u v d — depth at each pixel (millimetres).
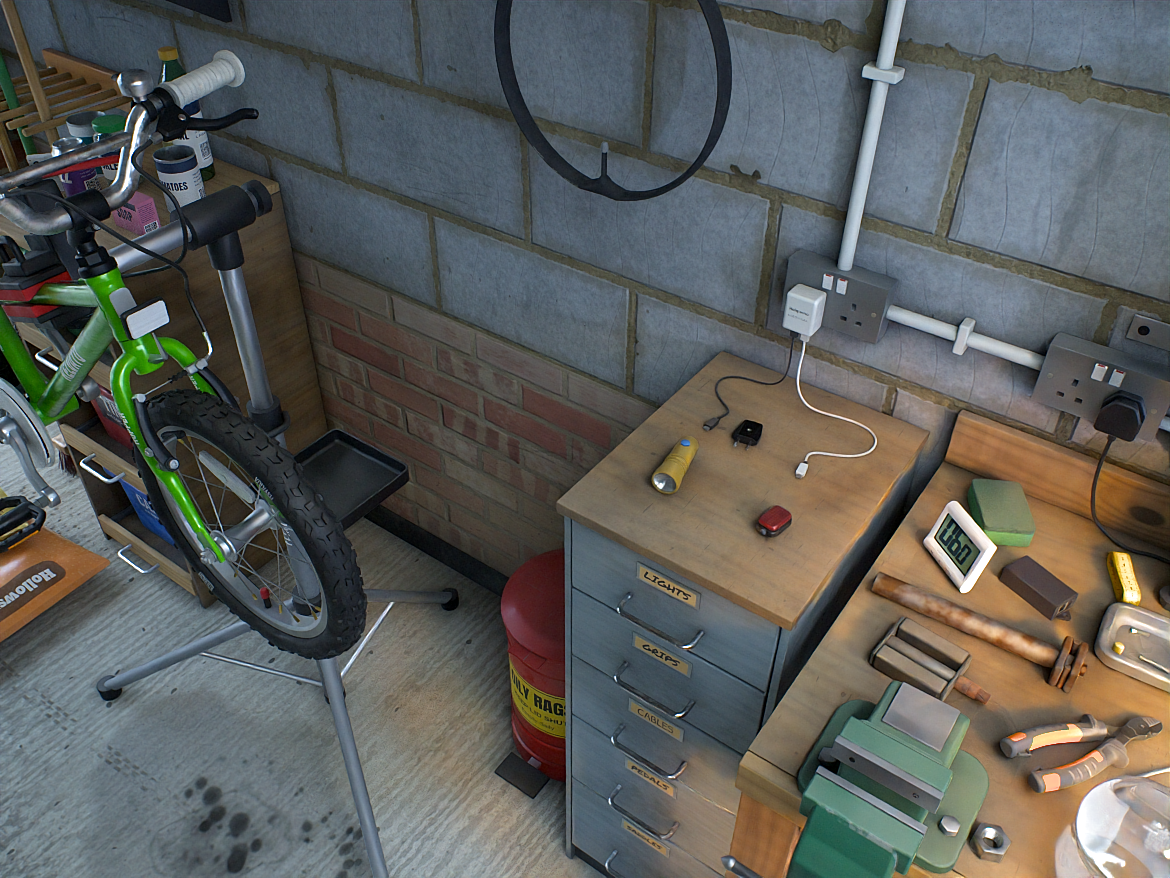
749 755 1039
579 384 1822
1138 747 1052
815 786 863
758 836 1131
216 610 2344
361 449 1701
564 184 1593
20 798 1965
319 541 1087
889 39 1150
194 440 2122
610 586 1336
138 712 2122
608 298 1666
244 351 1534
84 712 2121
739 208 1421
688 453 1320
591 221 1600
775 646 1199
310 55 1793
